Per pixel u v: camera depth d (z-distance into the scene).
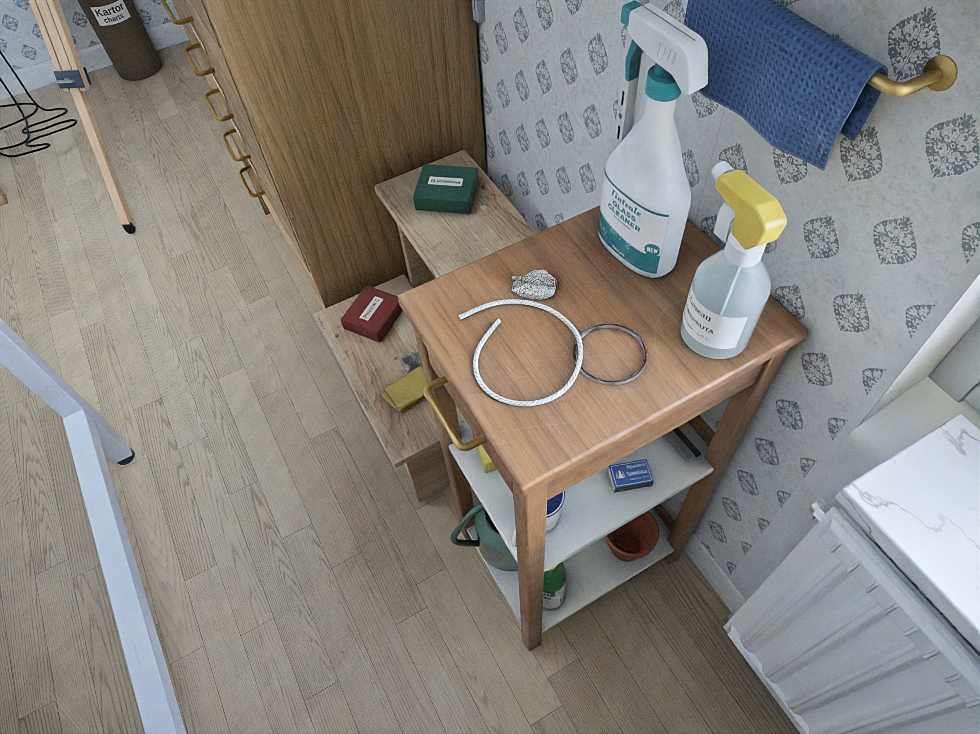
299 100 1.081
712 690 1.198
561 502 0.899
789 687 1.006
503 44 1.100
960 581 0.581
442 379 0.774
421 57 1.134
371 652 1.262
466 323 0.750
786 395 0.844
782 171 0.688
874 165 0.591
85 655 1.283
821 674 0.901
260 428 1.547
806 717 1.000
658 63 0.599
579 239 0.814
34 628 1.317
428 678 1.232
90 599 1.343
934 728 0.730
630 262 0.769
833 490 0.844
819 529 0.758
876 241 0.624
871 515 0.618
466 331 0.743
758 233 0.573
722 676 1.210
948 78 0.499
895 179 0.578
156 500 1.458
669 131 0.648
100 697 1.240
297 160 1.156
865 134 0.585
